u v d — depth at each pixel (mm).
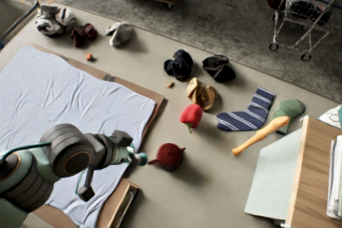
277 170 497
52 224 558
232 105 751
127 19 2154
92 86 764
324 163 384
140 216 584
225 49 1991
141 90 761
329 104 763
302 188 363
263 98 762
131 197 548
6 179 214
